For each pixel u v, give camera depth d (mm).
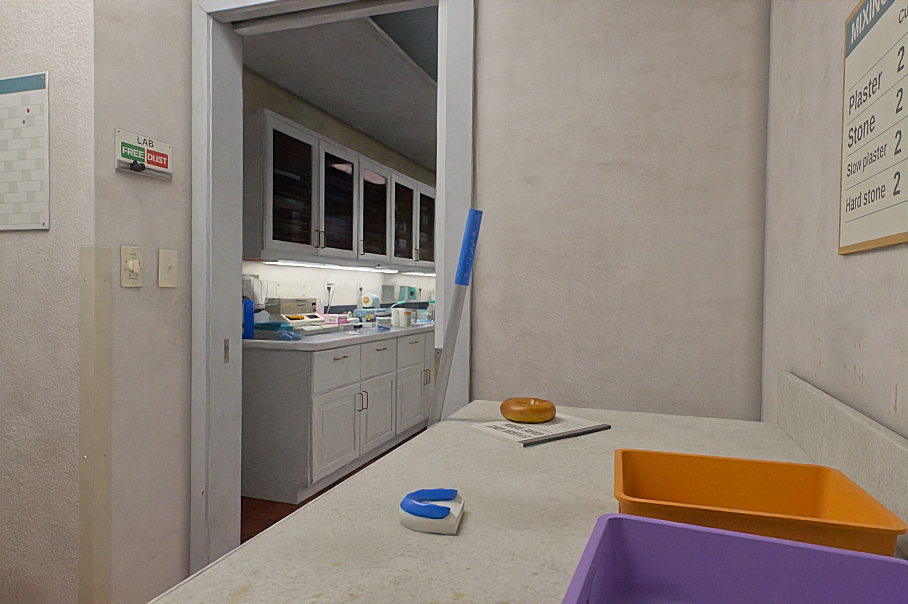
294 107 3857
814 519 469
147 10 1689
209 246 1859
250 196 3109
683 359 1403
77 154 1555
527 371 1529
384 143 5099
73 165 1560
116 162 1595
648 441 944
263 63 3320
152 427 1730
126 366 1641
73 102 1557
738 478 632
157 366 1744
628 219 1440
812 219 949
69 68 1560
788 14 1152
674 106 1402
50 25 1580
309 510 633
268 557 523
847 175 764
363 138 4785
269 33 2929
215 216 1873
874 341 680
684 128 1395
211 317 1864
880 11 667
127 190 1634
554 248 1501
